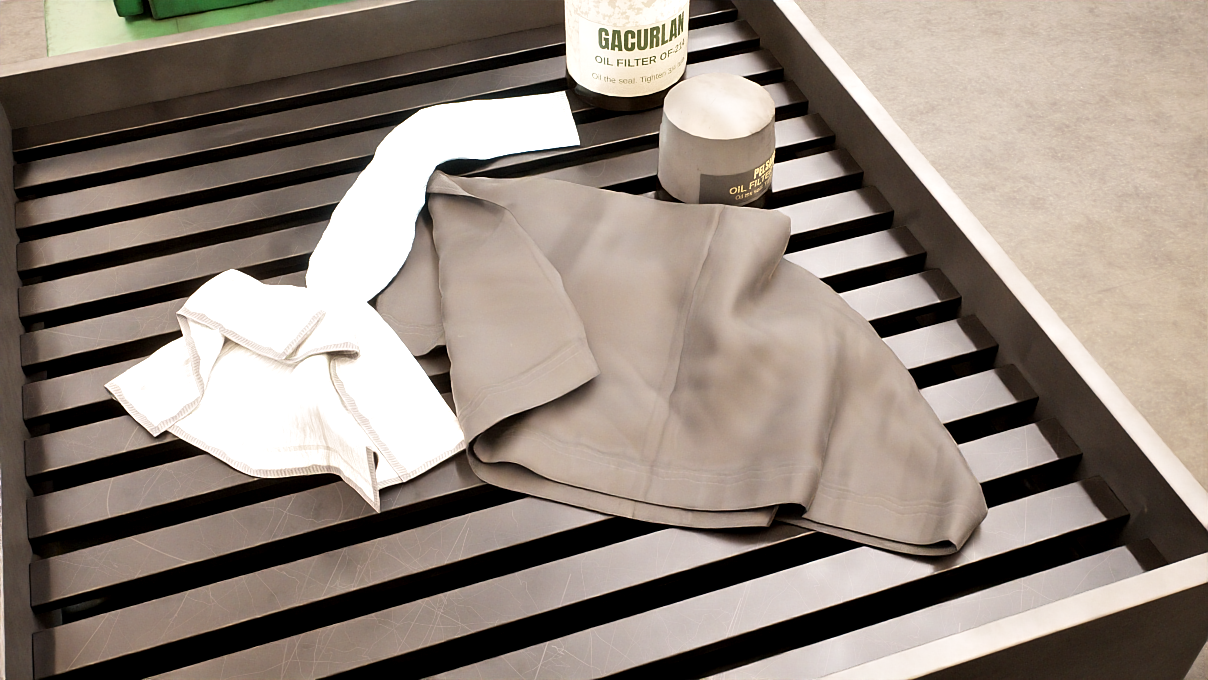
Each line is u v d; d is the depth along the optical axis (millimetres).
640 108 791
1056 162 2112
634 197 705
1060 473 628
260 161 764
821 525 575
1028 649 502
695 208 687
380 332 643
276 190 745
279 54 817
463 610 548
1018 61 2315
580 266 660
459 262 668
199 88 815
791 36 804
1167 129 2171
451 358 627
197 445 610
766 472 580
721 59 833
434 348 653
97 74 787
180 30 983
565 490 590
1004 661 502
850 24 2404
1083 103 2225
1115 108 2214
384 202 723
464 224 697
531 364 626
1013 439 610
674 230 684
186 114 797
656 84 784
